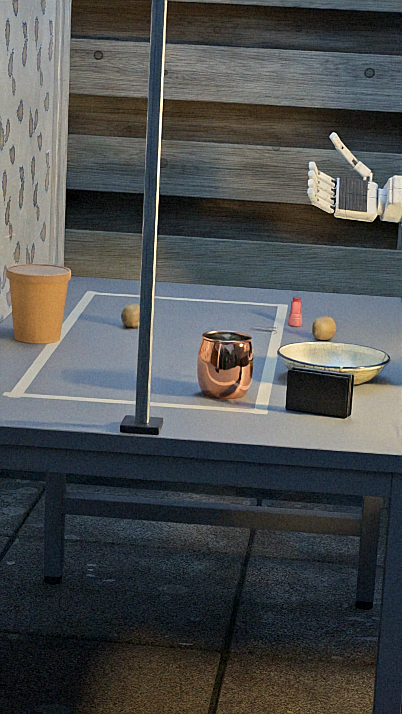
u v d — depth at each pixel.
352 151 4.248
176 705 3.164
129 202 4.459
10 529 4.126
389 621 2.422
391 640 2.429
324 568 3.957
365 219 3.121
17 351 2.880
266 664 3.377
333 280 4.327
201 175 4.301
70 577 3.813
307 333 3.155
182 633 3.515
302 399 2.553
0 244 3.064
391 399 2.670
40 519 4.213
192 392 2.651
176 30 4.338
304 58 4.203
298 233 4.427
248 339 2.610
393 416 2.563
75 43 4.258
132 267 4.379
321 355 2.862
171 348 2.965
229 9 4.310
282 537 4.170
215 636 3.507
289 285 4.343
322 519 3.665
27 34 3.187
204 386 2.618
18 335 2.956
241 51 4.216
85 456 2.407
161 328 3.134
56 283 2.922
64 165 3.557
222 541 4.117
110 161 4.319
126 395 2.610
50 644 3.425
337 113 4.342
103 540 4.079
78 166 4.332
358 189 3.113
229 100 4.248
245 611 3.659
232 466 2.389
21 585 3.747
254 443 2.370
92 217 4.479
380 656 2.436
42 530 4.130
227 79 4.236
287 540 4.149
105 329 3.100
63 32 3.491
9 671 3.282
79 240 4.378
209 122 4.385
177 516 3.695
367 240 4.411
